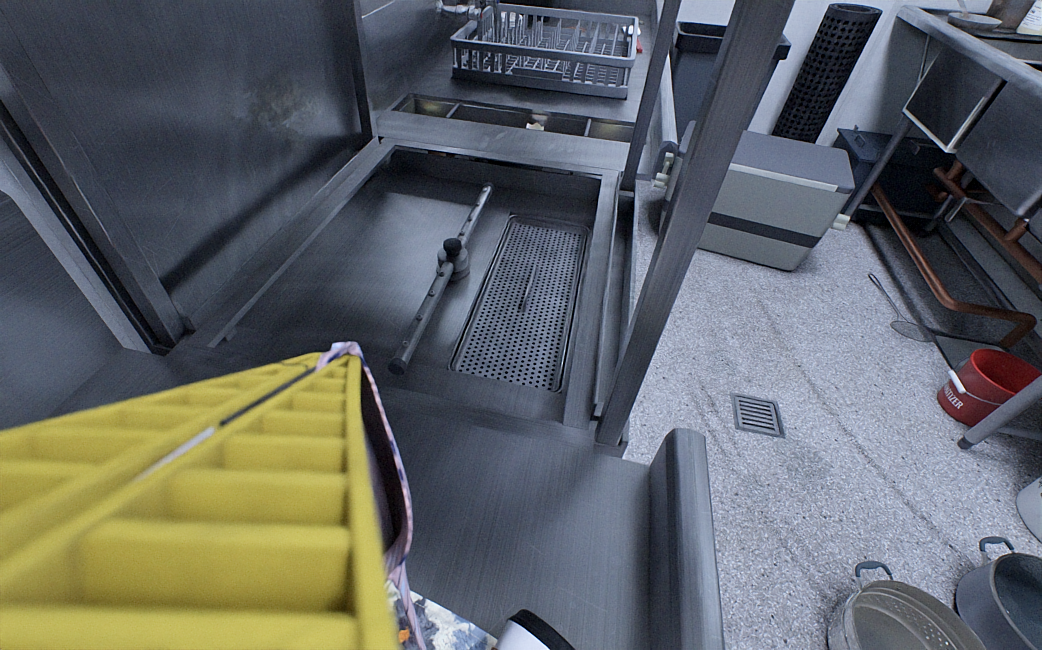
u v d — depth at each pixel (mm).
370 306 755
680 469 421
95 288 599
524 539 443
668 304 385
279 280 791
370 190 1014
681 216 332
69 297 514
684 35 2265
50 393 513
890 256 2343
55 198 467
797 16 2372
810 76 2330
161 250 596
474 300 783
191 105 599
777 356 1821
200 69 602
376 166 966
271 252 735
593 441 522
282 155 791
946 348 1993
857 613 1192
